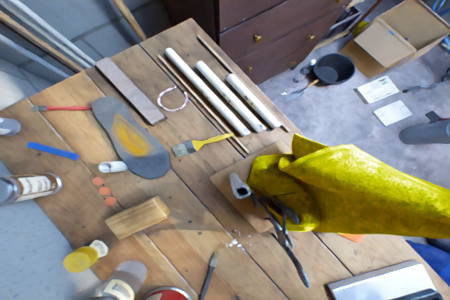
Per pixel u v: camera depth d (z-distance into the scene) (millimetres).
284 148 318
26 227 282
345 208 162
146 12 646
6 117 326
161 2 638
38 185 278
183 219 313
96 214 314
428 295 280
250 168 315
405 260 308
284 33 663
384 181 98
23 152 321
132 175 318
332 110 1201
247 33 551
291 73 1218
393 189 93
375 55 1040
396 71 1219
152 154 308
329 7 645
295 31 692
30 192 267
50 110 326
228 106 327
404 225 103
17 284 228
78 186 317
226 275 307
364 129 1192
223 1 396
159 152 308
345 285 293
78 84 330
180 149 316
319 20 701
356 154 121
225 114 307
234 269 308
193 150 312
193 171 319
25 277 239
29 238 274
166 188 317
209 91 308
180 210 314
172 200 316
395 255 309
